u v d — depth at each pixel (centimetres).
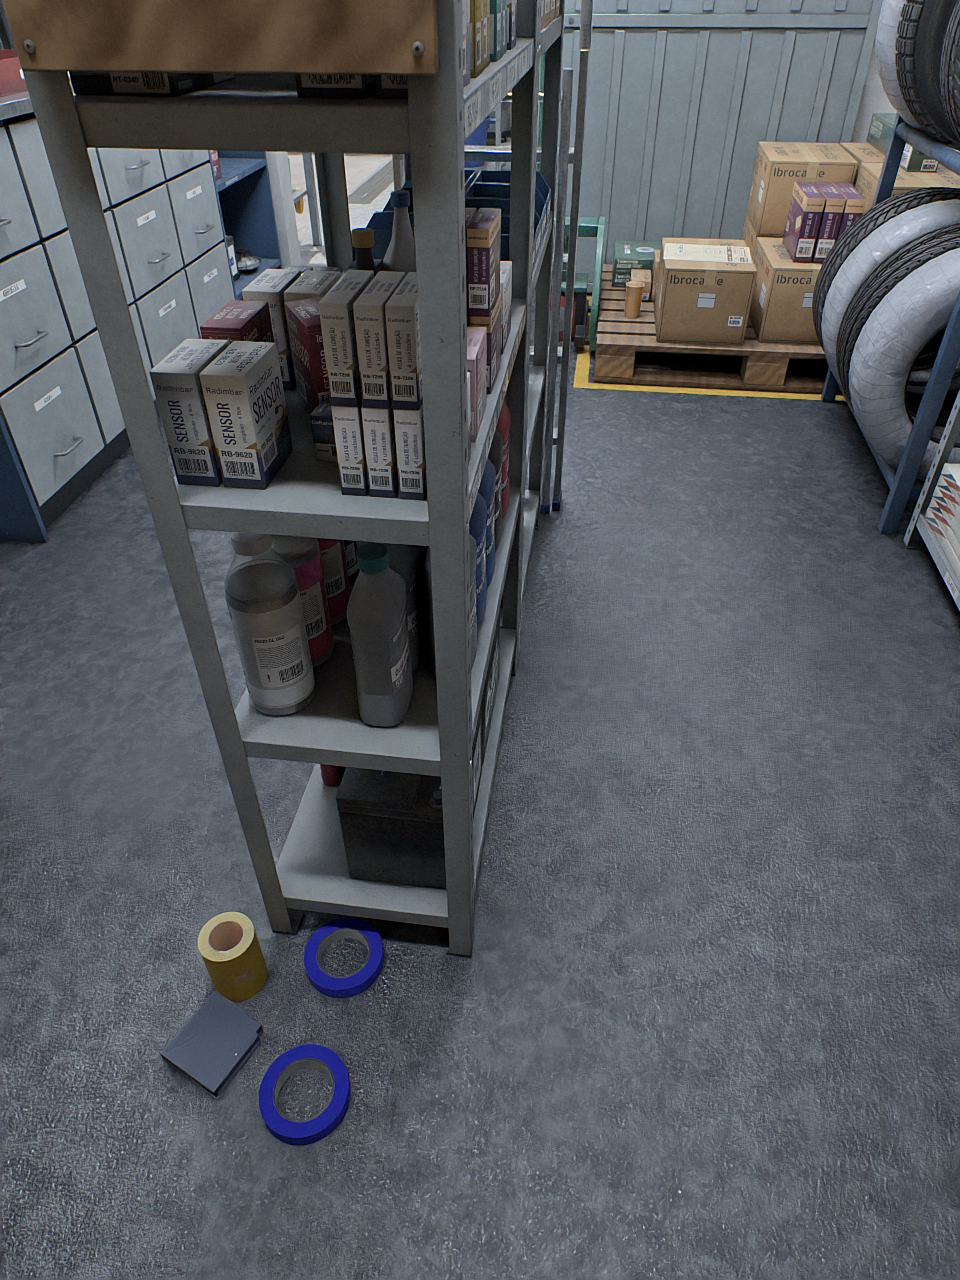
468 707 96.3
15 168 197.9
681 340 294.6
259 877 122.9
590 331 315.3
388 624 95.7
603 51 326.0
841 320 233.2
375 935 129.2
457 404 72.1
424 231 63.7
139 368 74.1
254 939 119.7
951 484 196.8
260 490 85.0
